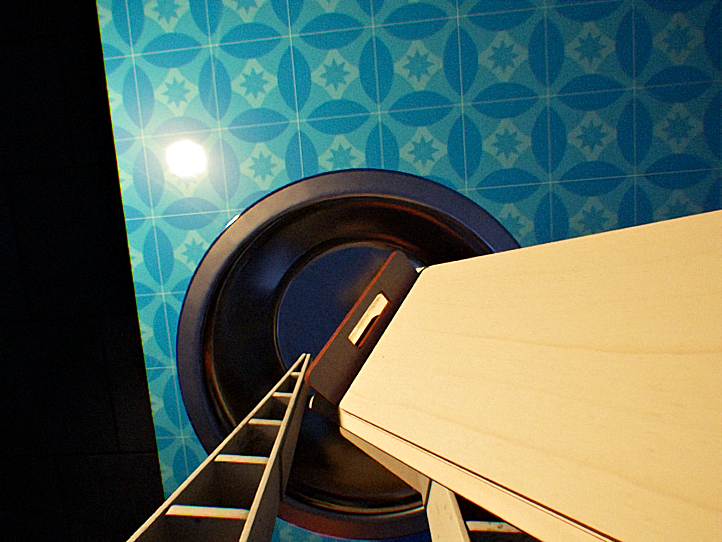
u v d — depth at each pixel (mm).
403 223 238
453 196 199
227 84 297
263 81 295
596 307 79
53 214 1162
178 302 318
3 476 1272
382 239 297
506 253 122
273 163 301
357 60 289
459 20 282
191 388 219
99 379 1213
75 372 1215
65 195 1153
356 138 296
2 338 1218
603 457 56
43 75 1117
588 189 290
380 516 222
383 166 297
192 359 217
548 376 74
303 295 311
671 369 59
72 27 1095
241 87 296
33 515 1277
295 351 316
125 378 1207
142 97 301
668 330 64
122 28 296
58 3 1090
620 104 282
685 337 61
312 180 202
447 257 256
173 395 328
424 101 290
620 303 75
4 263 1187
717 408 51
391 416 98
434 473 78
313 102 294
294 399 110
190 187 307
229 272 216
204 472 79
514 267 112
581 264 93
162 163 306
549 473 60
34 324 1205
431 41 285
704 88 277
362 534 223
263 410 107
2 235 1177
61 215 1160
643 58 277
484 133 290
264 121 298
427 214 207
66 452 1249
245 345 267
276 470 85
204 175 305
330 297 310
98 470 1249
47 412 1237
